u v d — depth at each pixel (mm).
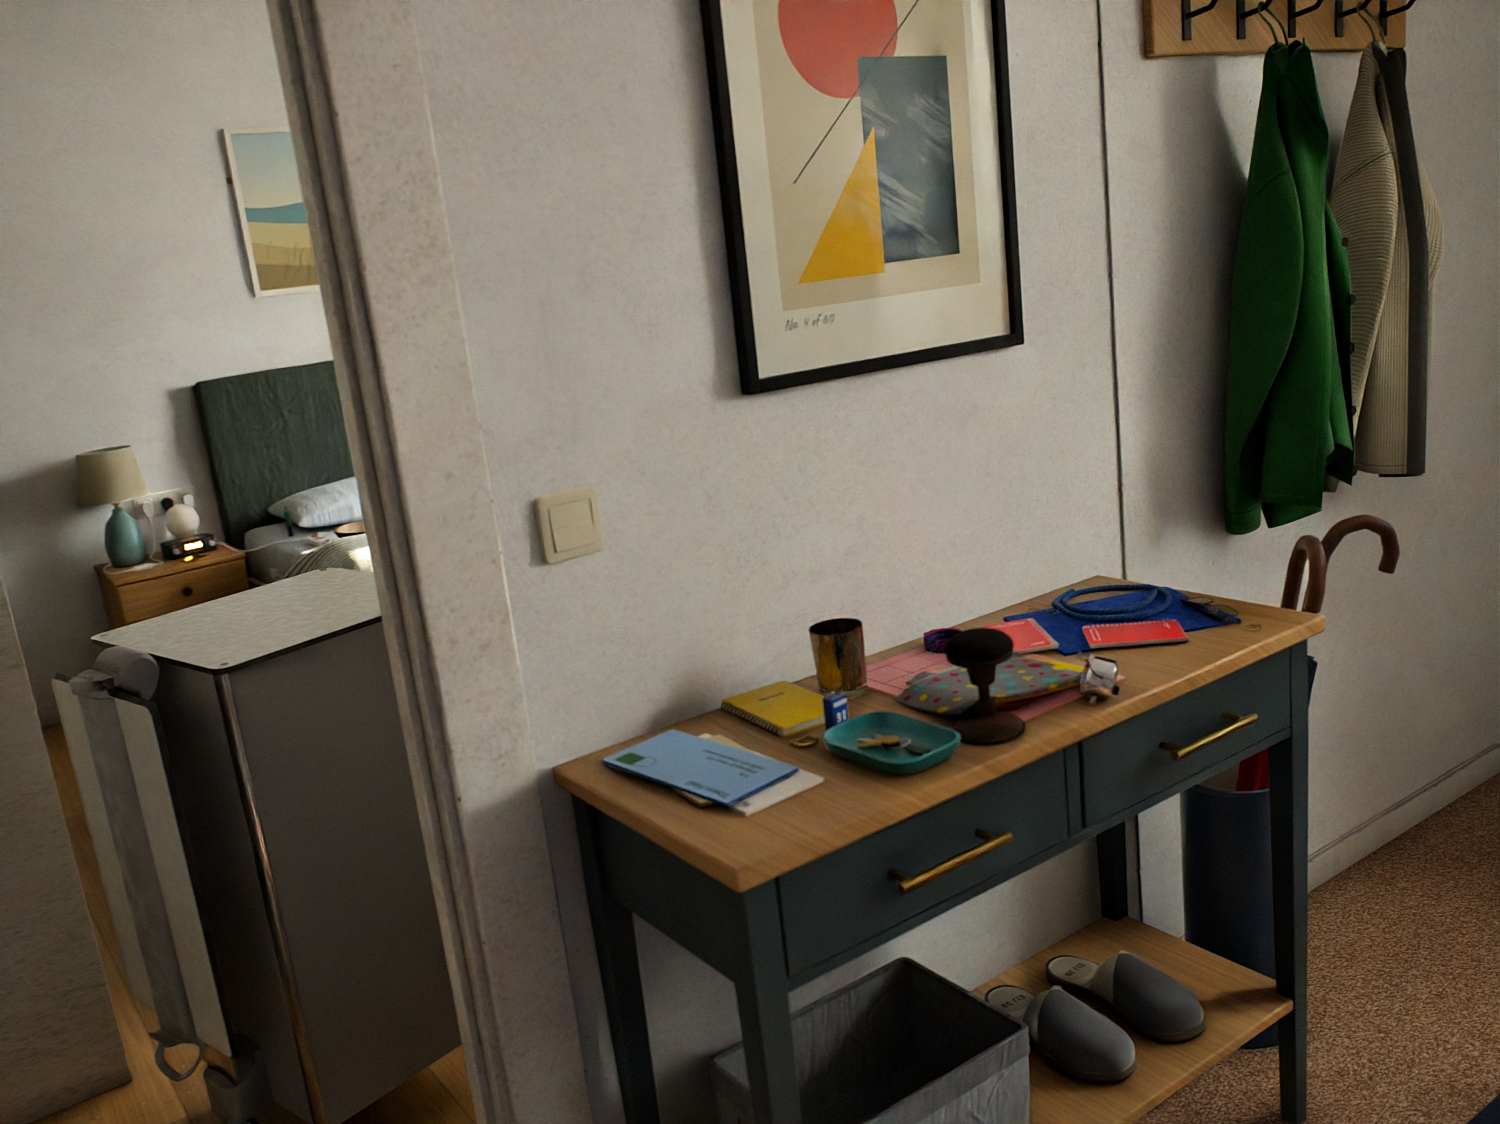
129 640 2085
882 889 1388
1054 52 1908
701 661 1691
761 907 1295
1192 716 1663
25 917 2290
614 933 1592
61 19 4368
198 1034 2033
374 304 1371
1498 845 2690
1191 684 1623
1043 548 2036
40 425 4491
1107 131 1986
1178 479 2205
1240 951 2112
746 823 1350
